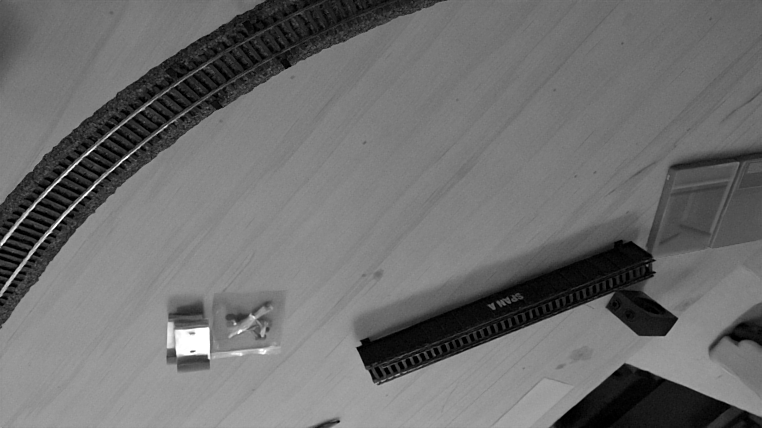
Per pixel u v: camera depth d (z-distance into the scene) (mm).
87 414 452
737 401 1130
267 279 430
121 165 345
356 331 487
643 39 408
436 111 392
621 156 464
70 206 347
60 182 340
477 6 359
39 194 340
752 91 466
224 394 483
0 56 300
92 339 414
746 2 416
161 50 320
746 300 936
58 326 400
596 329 585
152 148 345
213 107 342
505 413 621
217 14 318
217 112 349
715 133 480
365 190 411
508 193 451
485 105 400
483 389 586
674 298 595
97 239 372
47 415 441
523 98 406
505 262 493
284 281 435
